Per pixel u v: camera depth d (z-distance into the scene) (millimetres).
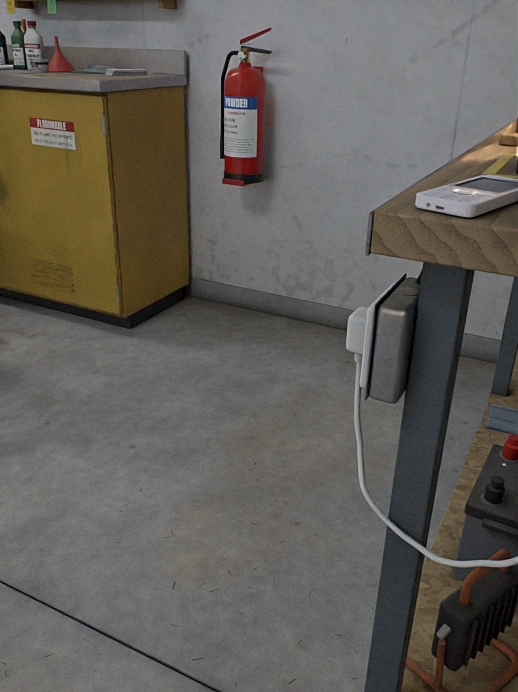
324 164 2315
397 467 660
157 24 2410
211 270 2725
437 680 861
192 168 2577
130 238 2337
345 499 1594
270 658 1180
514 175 694
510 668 899
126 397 2022
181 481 1645
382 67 2098
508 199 554
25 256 2502
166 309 2682
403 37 2035
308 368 2226
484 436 1450
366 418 1939
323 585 1341
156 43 2442
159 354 2300
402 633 744
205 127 2481
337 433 1861
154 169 2374
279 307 2623
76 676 1139
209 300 2776
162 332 2472
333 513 1546
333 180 2322
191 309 2688
